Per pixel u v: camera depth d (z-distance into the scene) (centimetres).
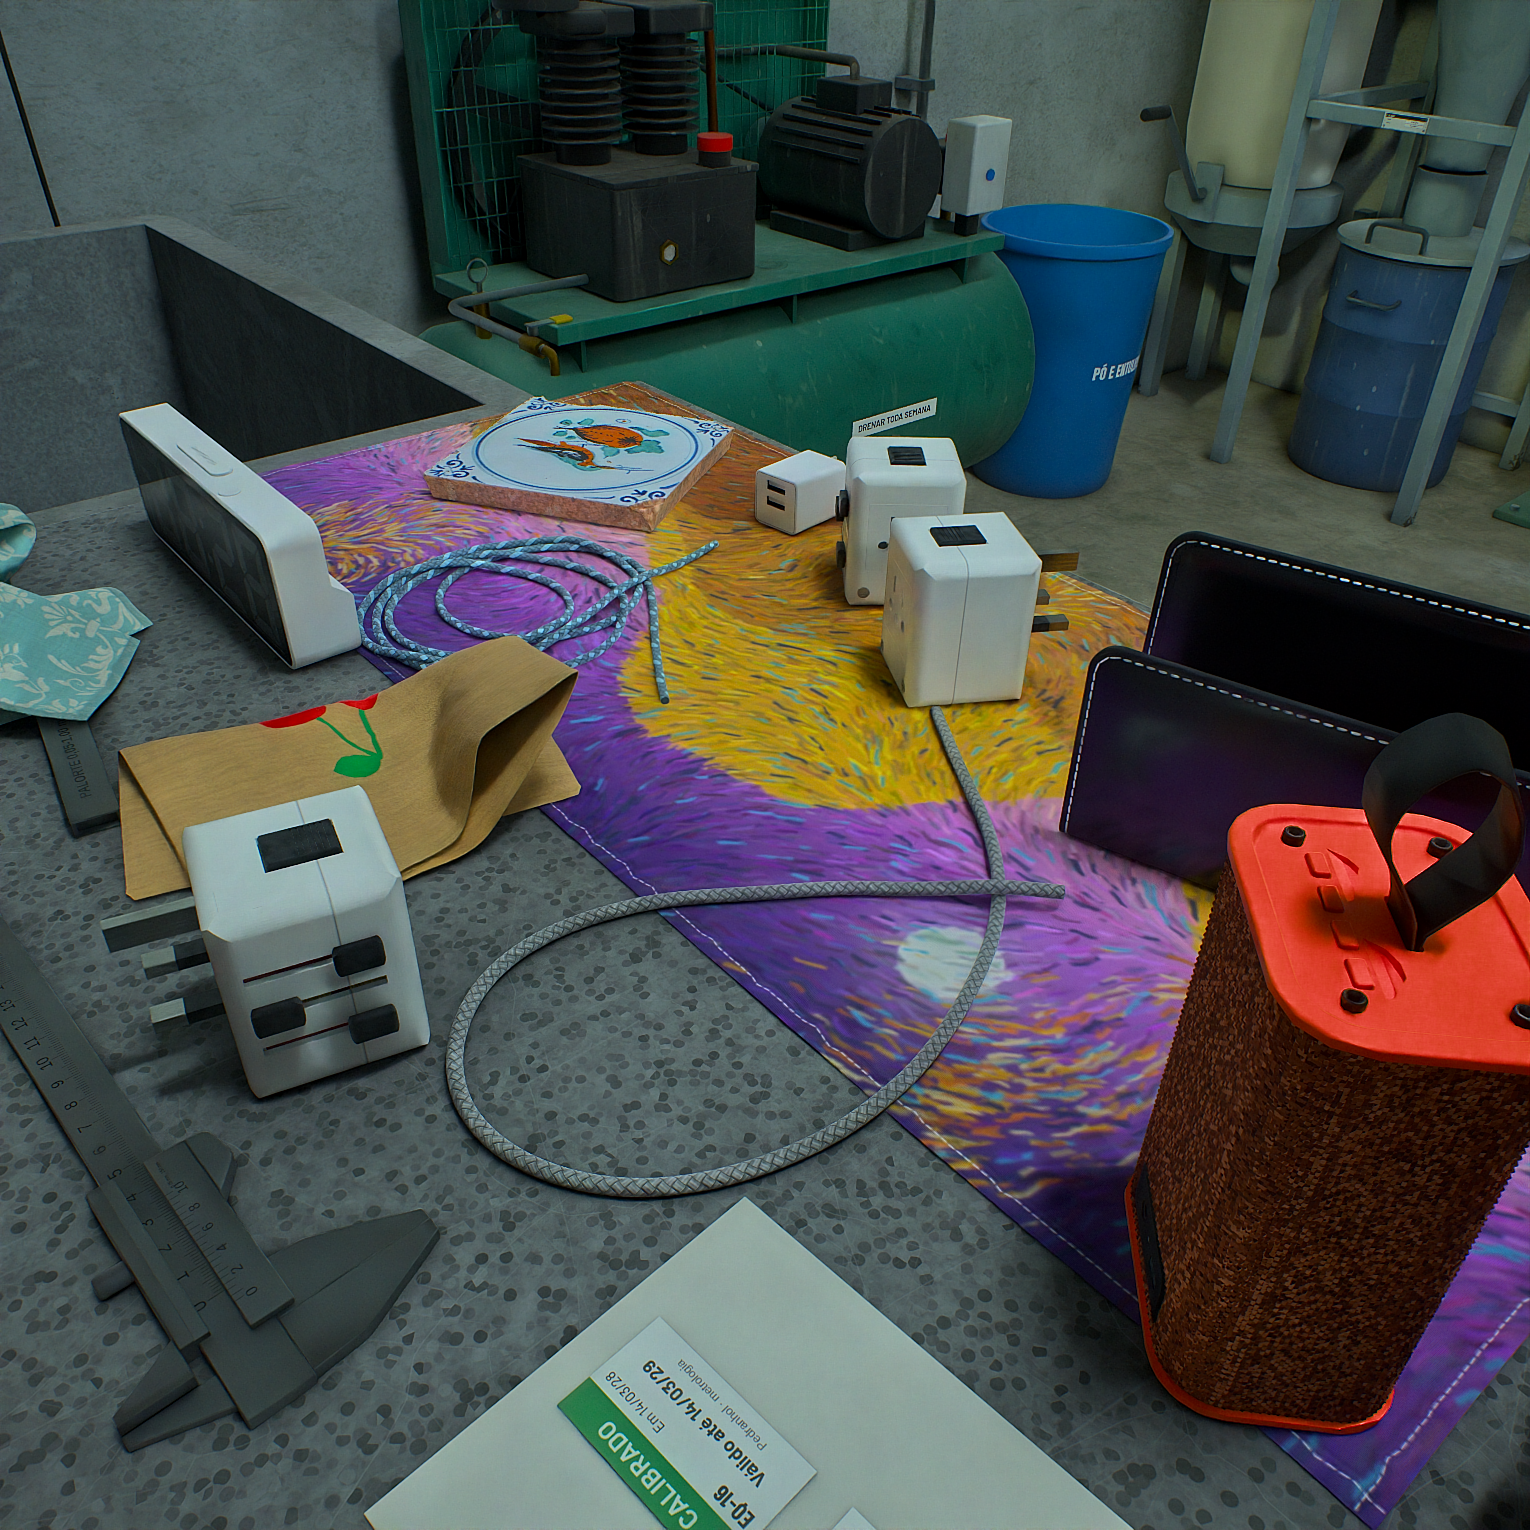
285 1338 29.2
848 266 204.0
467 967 39.6
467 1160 33.8
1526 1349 29.9
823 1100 35.6
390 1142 34.2
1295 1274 25.2
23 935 40.5
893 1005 38.5
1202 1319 27.0
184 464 55.6
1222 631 44.4
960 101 268.2
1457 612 40.0
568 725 50.6
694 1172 33.6
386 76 192.5
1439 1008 22.4
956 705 52.3
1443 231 274.1
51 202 160.0
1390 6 300.6
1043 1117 35.1
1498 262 250.6
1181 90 312.5
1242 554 43.0
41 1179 33.1
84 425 131.1
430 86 182.9
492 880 43.0
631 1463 27.3
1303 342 345.4
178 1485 26.9
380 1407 28.4
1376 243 275.0
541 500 66.1
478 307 179.2
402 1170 33.5
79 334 127.1
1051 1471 27.4
